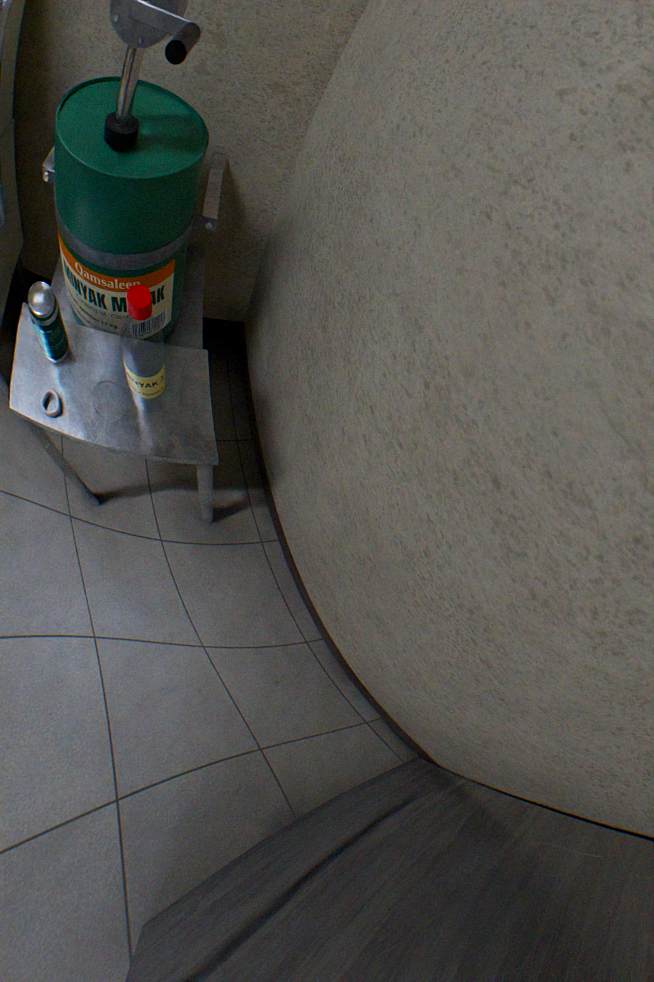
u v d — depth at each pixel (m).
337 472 0.402
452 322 0.313
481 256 0.307
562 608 0.161
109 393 0.262
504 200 0.303
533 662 0.144
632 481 0.173
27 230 0.359
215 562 0.382
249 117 0.685
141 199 0.339
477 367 0.281
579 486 0.194
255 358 0.797
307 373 0.521
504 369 0.262
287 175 0.812
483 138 0.339
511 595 0.191
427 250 0.360
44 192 0.390
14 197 0.279
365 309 0.423
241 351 0.950
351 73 0.651
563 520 0.192
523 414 0.240
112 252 0.324
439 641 0.209
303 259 0.621
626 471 0.178
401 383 0.344
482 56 0.371
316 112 0.763
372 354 0.392
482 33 0.381
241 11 0.563
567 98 0.281
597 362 0.214
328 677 0.244
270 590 0.415
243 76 0.633
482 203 0.321
